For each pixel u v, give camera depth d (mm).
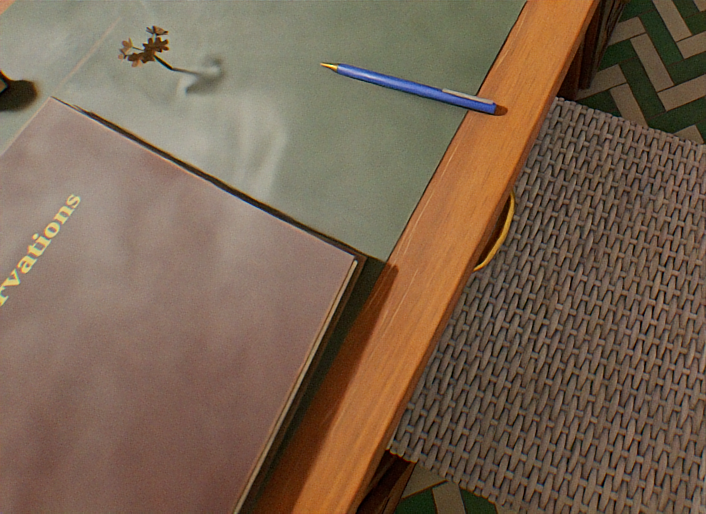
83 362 268
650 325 558
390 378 286
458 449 495
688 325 555
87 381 264
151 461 246
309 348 274
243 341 275
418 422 509
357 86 383
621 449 494
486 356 542
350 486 258
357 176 349
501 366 537
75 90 381
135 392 261
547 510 467
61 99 377
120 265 295
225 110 373
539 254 600
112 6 422
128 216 310
